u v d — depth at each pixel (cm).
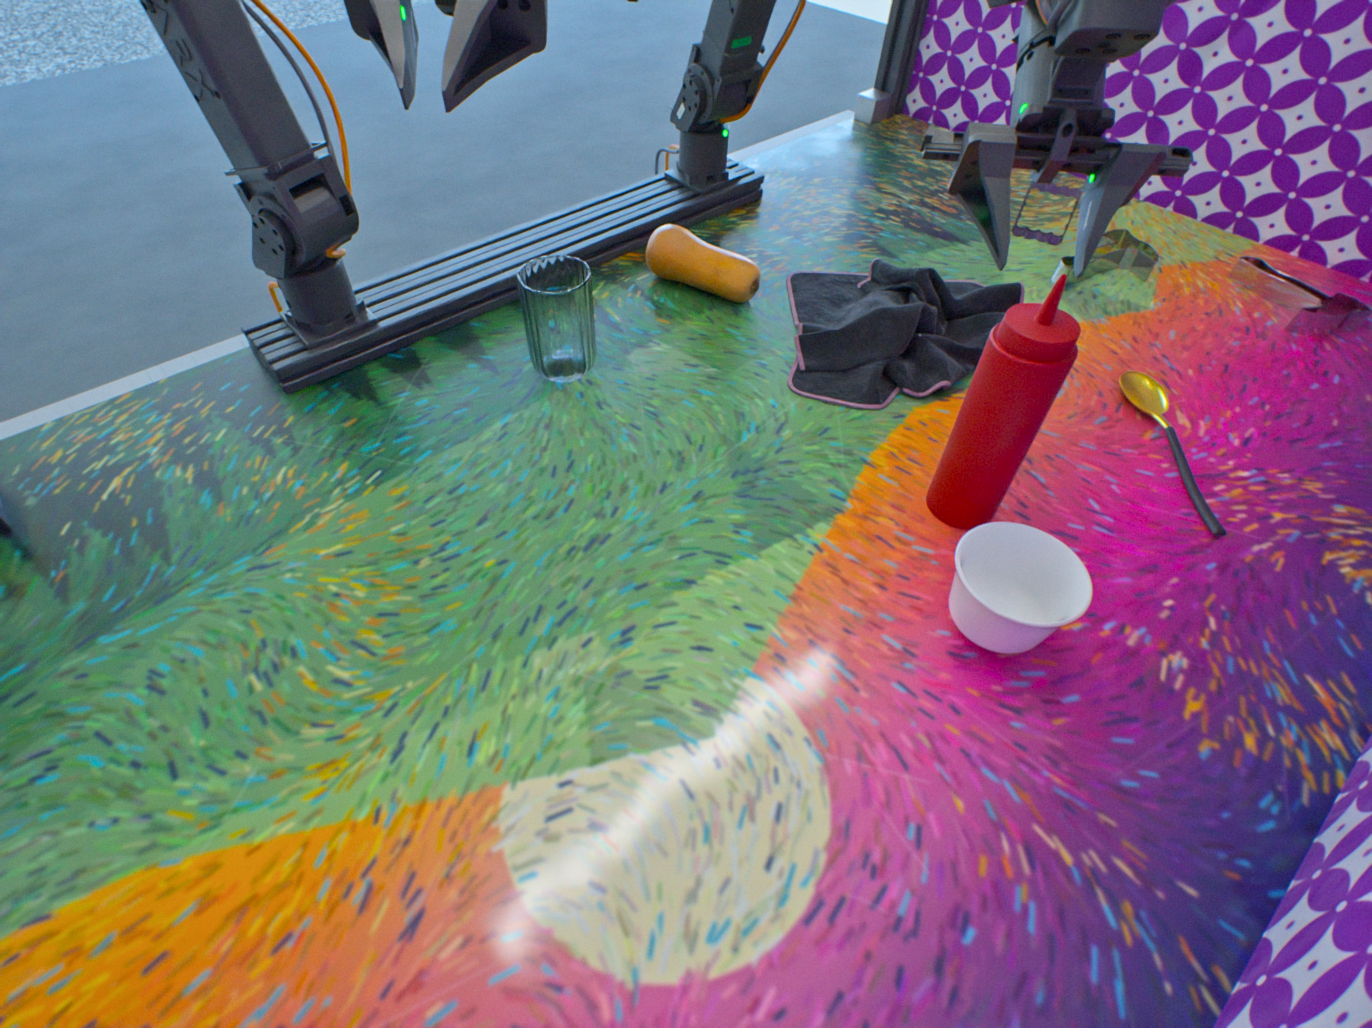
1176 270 84.8
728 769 44.9
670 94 345.8
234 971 37.6
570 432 65.4
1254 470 62.7
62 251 244.5
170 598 53.0
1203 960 38.2
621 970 37.7
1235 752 45.8
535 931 38.9
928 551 56.5
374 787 44.0
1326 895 36.5
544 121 322.7
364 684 48.5
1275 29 79.3
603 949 38.3
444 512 58.9
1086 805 43.5
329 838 42.0
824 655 50.3
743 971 37.7
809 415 67.2
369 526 57.8
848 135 110.4
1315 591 54.2
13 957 37.9
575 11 435.5
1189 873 41.0
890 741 46.1
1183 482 61.3
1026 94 49.6
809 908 39.7
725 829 42.5
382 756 45.3
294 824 42.5
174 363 72.1
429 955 38.1
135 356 206.2
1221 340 75.5
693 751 45.6
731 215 93.1
